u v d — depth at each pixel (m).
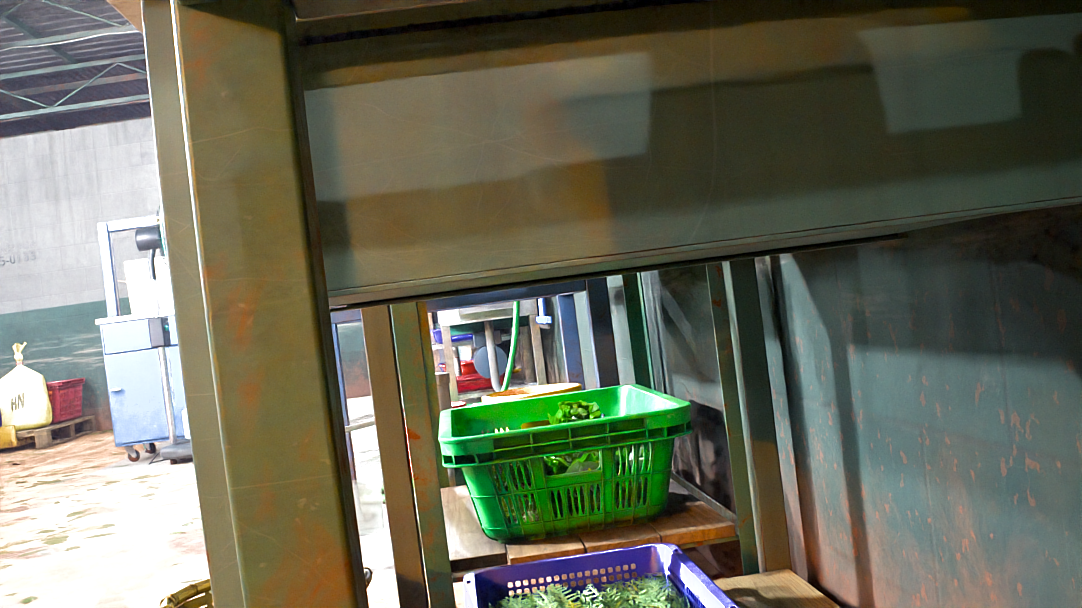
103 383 9.406
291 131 0.337
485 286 0.966
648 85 0.553
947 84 0.566
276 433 0.335
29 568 3.228
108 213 9.431
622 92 0.552
